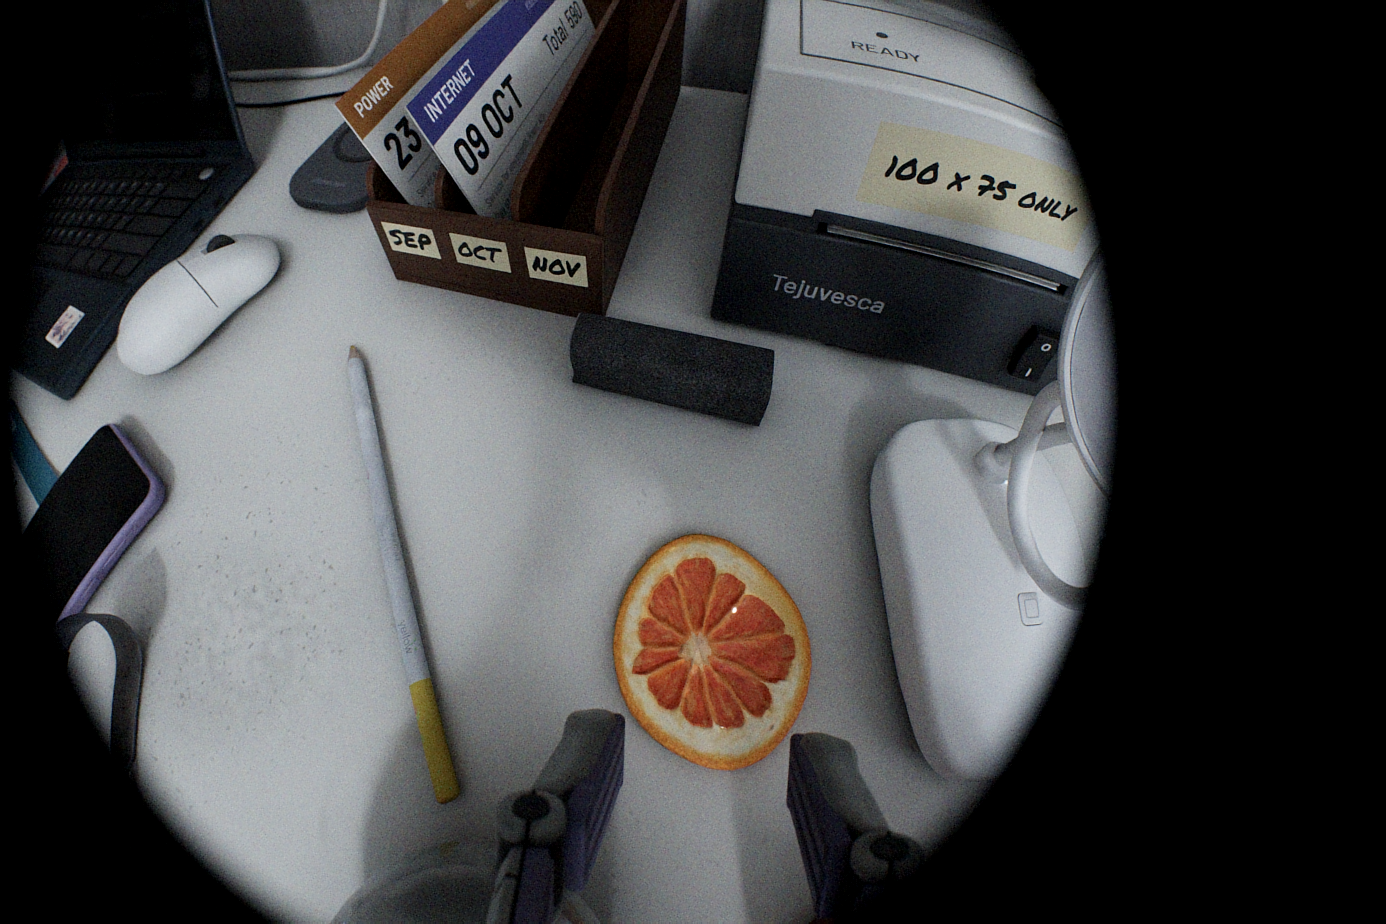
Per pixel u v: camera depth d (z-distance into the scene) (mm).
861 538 191
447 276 274
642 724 160
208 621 194
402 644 177
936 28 168
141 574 207
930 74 147
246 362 270
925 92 141
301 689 179
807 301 221
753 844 143
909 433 184
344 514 216
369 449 222
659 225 298
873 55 155
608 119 348
